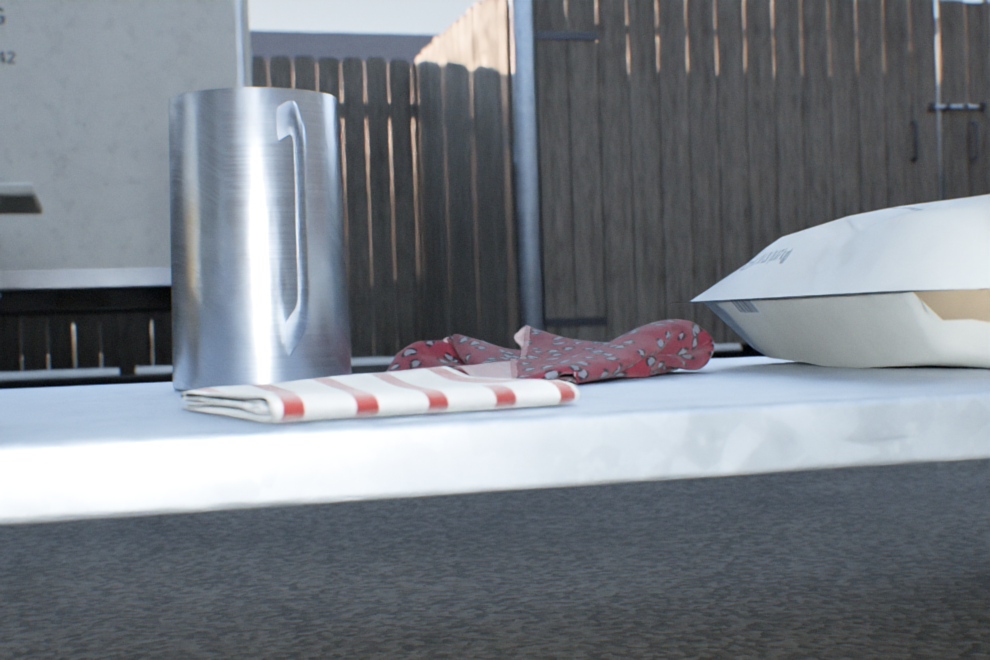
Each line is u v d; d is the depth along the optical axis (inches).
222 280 36.49
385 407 24.36
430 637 42.45
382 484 23.12
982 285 32.81
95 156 223.87
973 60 276.16
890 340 35.81
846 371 36.37
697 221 260.47
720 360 47.86
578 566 53.70
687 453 24.57
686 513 66.96
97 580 54.15
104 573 55.67
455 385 28.96
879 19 270.60
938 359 35.09
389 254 330.61
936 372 34.20
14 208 197.43
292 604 48.20
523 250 250.08
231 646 42.14
